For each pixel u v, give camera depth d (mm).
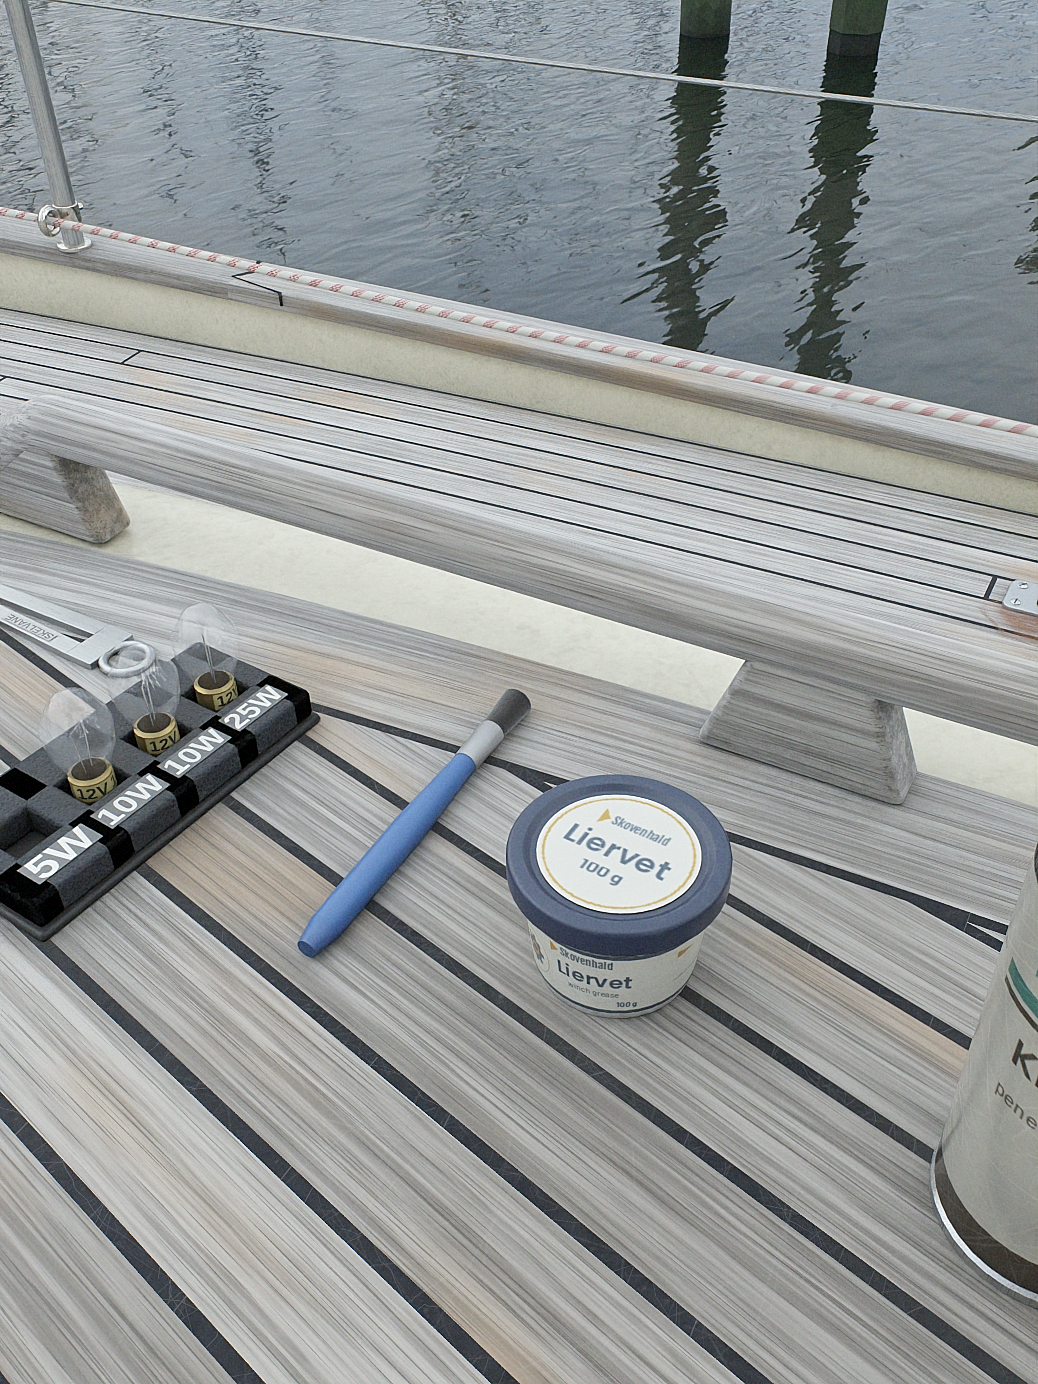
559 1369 311
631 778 401
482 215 5048
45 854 425
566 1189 346
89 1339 318
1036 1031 276
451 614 557
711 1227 337
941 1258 330
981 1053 303
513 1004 394
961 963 403
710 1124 361
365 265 4656
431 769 477
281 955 410
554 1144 357
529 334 1355
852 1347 314
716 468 1324
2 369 1535
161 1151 357
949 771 474
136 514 626
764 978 400
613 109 6160
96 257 1574
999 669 413
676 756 481
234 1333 319
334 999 396
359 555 595
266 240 4868
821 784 468
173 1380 310
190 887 434
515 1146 356
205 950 412
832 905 423
